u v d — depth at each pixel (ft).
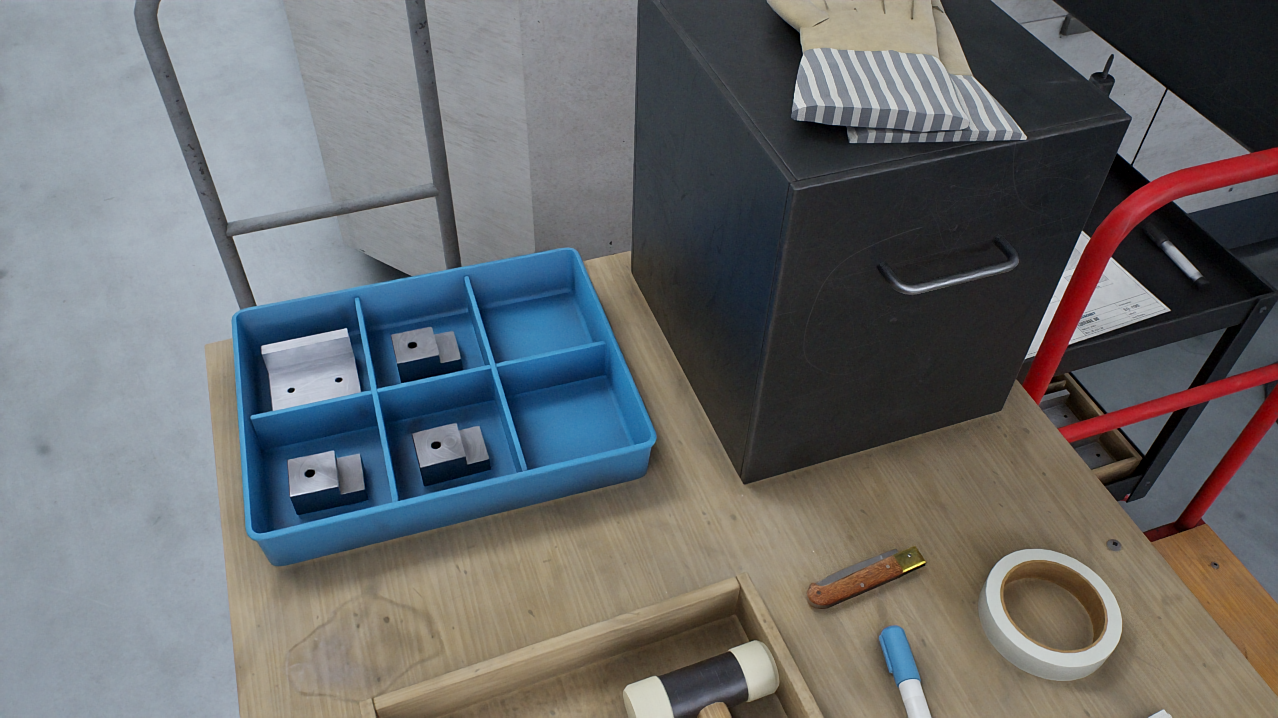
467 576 2.696
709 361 2.943
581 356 3.089
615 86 5.200
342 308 3.222
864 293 2.470
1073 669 2.476
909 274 2.478
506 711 2.426
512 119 5.427
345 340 3.117
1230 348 4.869
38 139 8.799
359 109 6.114
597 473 2.827
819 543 2.789
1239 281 4.835
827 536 2.805
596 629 2.422
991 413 3.116
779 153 2.220
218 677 5.450
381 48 5.648
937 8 2.630
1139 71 5.768
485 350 3.055
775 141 2.251
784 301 2.387
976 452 3.018
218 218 4.865
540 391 3.141
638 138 3.085
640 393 3.154
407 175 6.271
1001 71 2.474
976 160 2.266
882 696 2.487
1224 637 2.614
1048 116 2.341
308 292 7.533
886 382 2.788
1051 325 3.559
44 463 6.406
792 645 2.577
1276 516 6.306
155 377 6.924
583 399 3.122
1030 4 5.131
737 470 2.935
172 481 6.330
